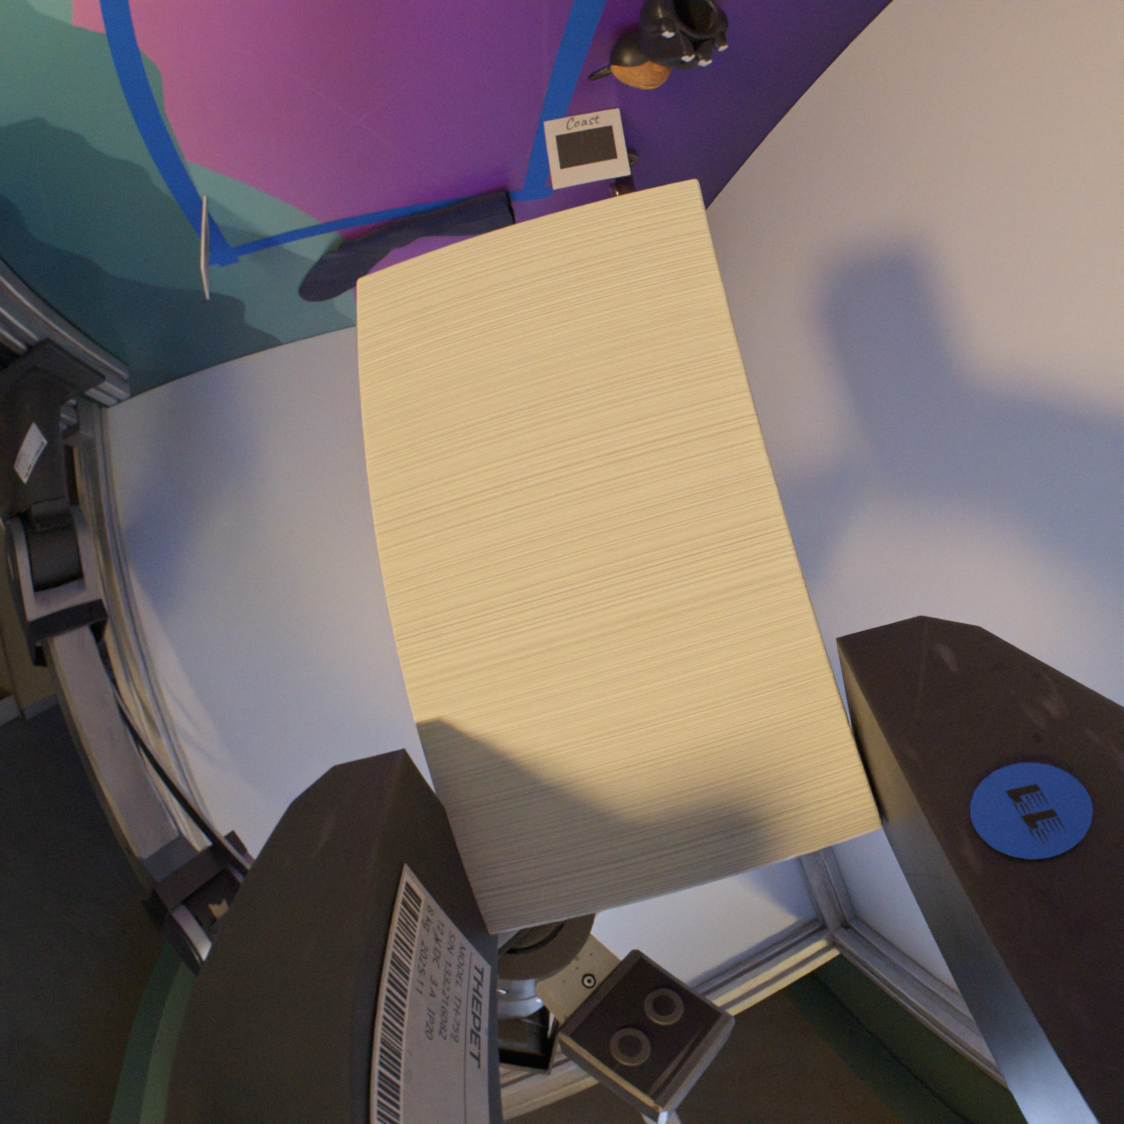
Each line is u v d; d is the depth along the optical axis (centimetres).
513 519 7.1
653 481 7.5
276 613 48.5
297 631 49.7
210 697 43.0
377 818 5.0
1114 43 24.7
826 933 78.1
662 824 6.9
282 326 45.6
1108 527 33.1
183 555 42.2
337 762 50.9
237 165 23.1
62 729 85.0
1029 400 35.0
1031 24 27.4
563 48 29.1
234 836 26.7
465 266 7.4
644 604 7.2
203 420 43.9
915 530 46.3
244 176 24.5
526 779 6.6
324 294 44.0
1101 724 5.9
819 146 43.0
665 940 69.5
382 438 6.9
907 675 6.7
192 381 42.9
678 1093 15.2
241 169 23.7
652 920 68.9
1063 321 31.7
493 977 5.8
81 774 79.4
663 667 7.2
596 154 36.9
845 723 7.5
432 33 23.2
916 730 6.0
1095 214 28.5
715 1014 17.9
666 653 7.2
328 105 23.8
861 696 6.6
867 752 7.3
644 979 18.0
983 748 5.8
